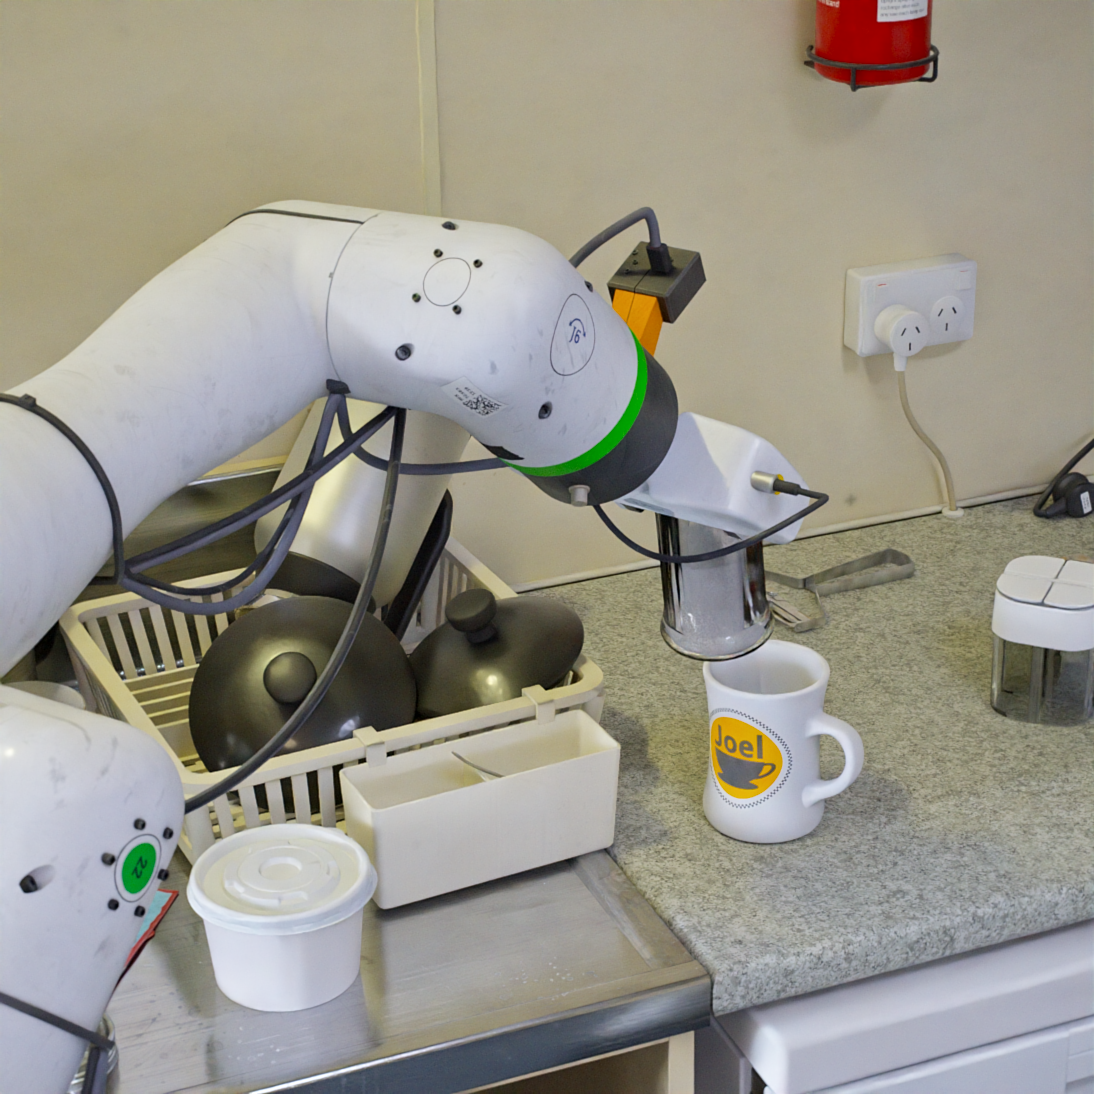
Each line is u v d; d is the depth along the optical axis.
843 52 1.949
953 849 1.727
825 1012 1.646
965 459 2.260
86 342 1.251
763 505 1.404
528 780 1.675
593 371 1.298
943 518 2.246
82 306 1.882
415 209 1.956
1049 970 1.687
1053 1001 1.694
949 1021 1.663
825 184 2.091
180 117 1.855
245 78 1.863
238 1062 1.524
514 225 1.995
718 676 1.744
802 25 2.025
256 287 1.282
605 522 1.402
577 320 1.275
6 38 1.784
